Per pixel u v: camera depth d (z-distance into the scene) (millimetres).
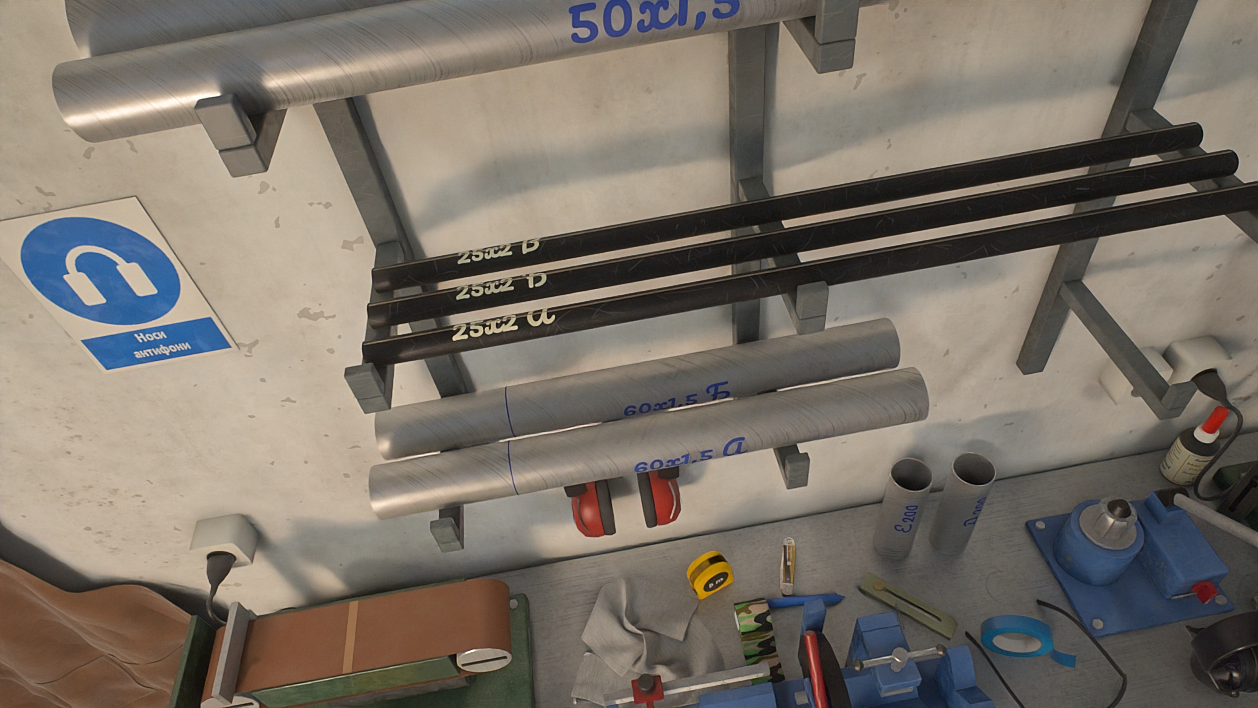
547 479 825
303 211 791
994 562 1247
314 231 809
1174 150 749
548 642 1241
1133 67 792
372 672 1005
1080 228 669
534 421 878
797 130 803
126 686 1424
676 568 1303
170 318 861
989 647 1141
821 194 736
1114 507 1114
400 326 919
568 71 724
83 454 1000
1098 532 1143
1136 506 1203
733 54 710
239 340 900
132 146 716
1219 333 1152
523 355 982
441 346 663
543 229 848
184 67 472
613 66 726
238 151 481
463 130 752
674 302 665
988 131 837
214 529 1117
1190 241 1002
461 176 787
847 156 835
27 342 859
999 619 1101
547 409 875
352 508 1163
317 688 1016
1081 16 755
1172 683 1095
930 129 825
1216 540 1229
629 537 1332
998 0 732
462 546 840
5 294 811
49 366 888
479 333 662
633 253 889
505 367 993
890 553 1259
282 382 958
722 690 1158
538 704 1176
